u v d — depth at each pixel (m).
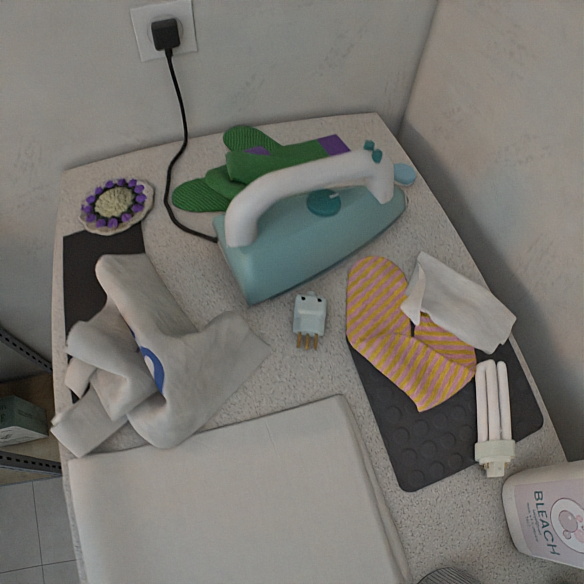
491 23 0.406
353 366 0.430
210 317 0.450
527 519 0.307
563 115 0.357
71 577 0.956
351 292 0.472
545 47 0.346
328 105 0.640
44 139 0.510
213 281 0.473
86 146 0.555
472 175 0.563
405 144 0.734
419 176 0.583
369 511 0.348
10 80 0.409
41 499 1.066
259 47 0.503
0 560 0.953
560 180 0.393
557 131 0.373
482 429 0.367
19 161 0.523
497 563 0.323
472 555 0.329
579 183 0.366
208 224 0.515
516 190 0.476
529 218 0.466
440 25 0.502
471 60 0.471
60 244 0.491
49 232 0.686
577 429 0.436
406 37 0.540
